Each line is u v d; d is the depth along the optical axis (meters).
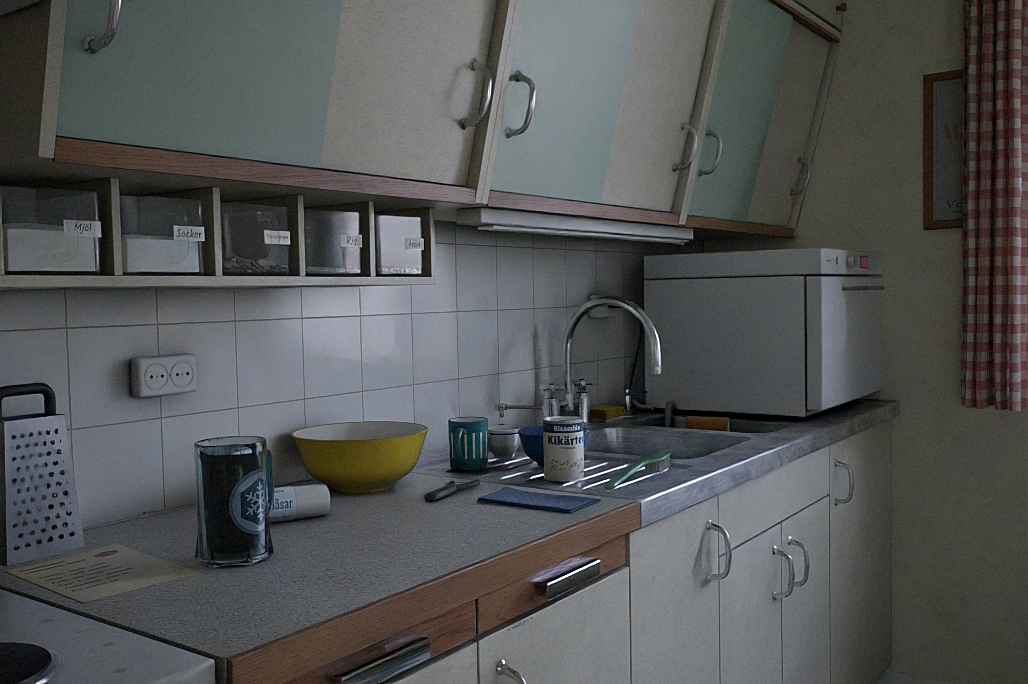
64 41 1.059
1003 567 2.700
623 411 2.613
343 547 1.296
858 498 2.588
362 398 1.900
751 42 2.423
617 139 2.058
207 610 1.044
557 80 1.807
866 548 2.655
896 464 2.856
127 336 1.485
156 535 1.382
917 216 2.787
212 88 1.222
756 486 1.999
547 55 1.763
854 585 2.568
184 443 1.570
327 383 1.824
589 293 2.592
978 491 2.728
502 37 1.635
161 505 1.537
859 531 2.599
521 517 1.449
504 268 2.277
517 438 2.004
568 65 1.823
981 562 2.733
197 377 1.589
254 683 0.920
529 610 1.355
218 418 1.623
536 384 2.392
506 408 2.169
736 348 2.523
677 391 2.630
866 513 2.651
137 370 1.475
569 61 1.822
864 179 2.869
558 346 2.471
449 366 2.117
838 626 2.460
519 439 2.013
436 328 2.079
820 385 2.400
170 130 1.190
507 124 1.721
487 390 2.229
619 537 1.534
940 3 2.722
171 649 0.929
